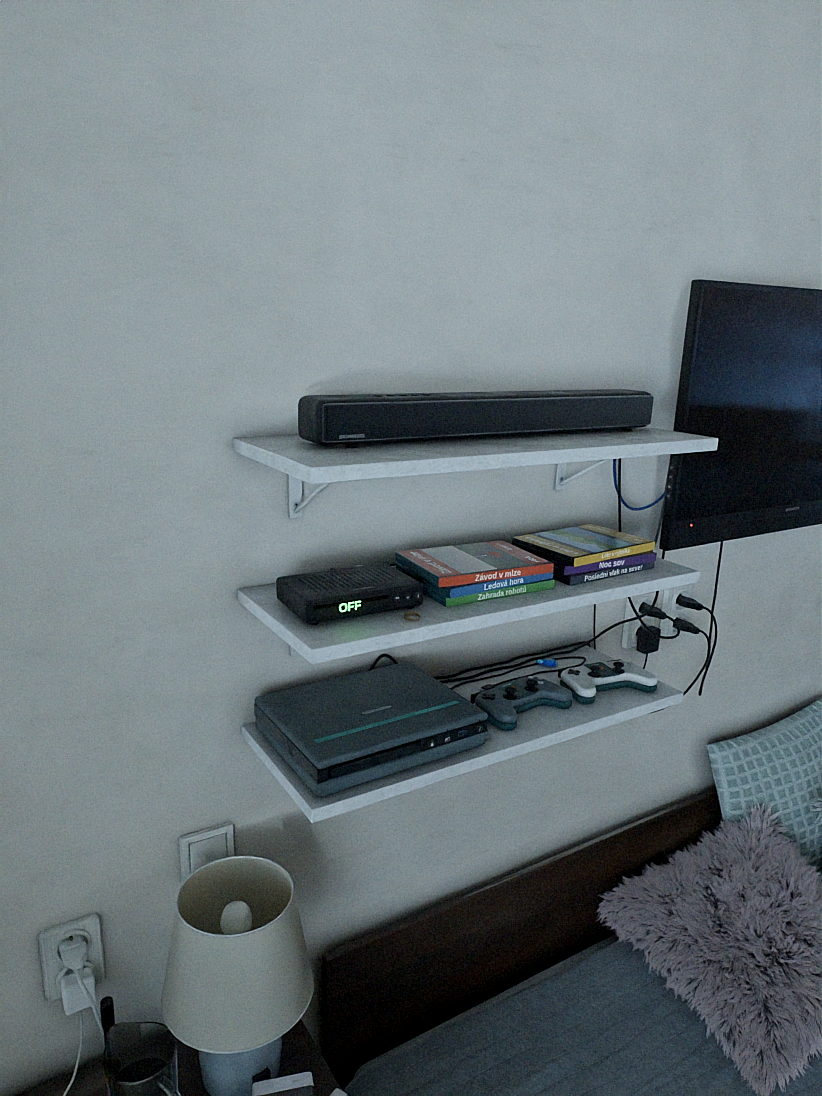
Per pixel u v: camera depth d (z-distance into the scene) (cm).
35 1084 114.8
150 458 101.4
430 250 115.3
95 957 113.7
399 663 127.0
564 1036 146.5
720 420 140.8
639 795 176.7
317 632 97.1
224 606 111.9
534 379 131.5
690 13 129.9
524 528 138.6
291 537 114.9
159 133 92.7
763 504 153.9
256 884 117.2
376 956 140.0
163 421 101.1
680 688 174.9
